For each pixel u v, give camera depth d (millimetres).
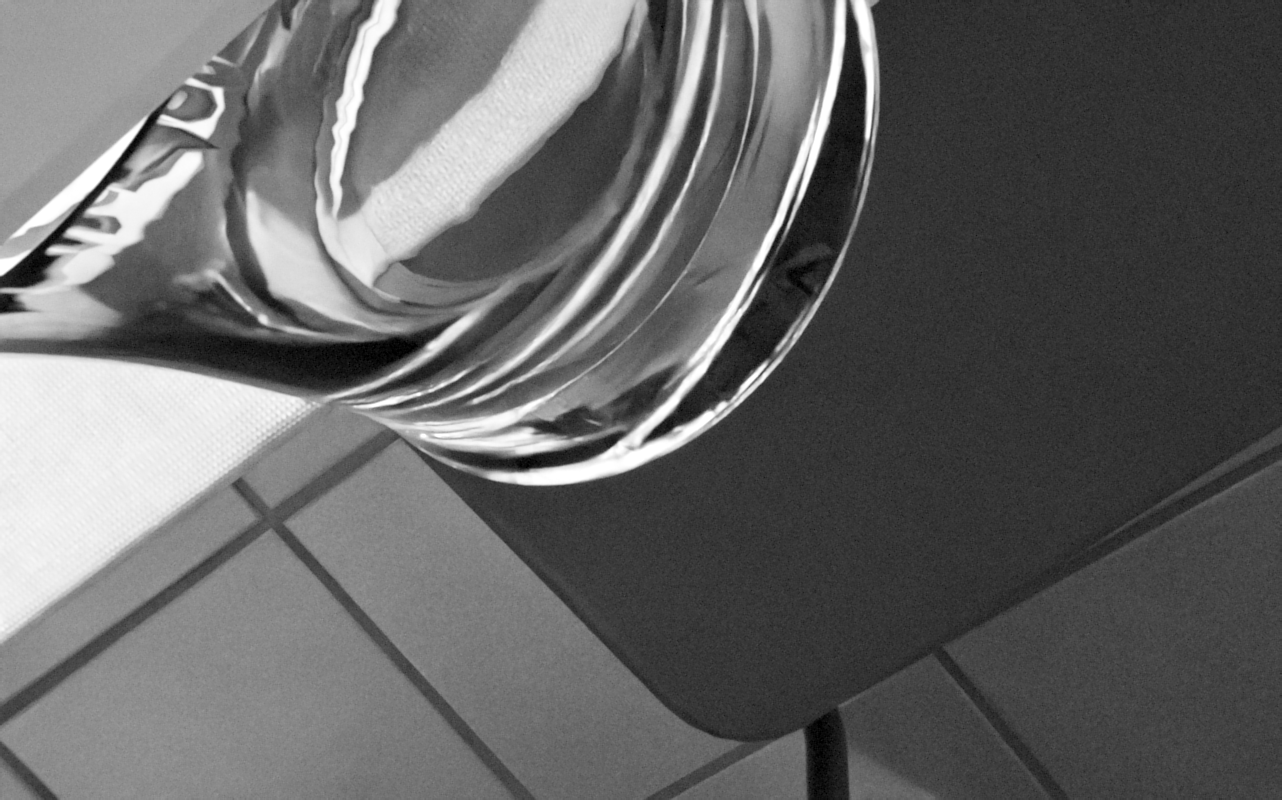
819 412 647
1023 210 604
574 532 687
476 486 687
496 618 1276
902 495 654
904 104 597
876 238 617
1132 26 574
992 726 1234
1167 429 625
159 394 345
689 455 664
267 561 1294
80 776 1407
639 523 680
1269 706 1186
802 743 1267
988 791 1253
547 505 684
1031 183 600
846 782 739
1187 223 595
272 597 1305
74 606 1342
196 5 114
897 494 654
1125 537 1159
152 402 346
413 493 1248
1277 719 1189
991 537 654
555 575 698
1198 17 569
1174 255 600
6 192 117
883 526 661
